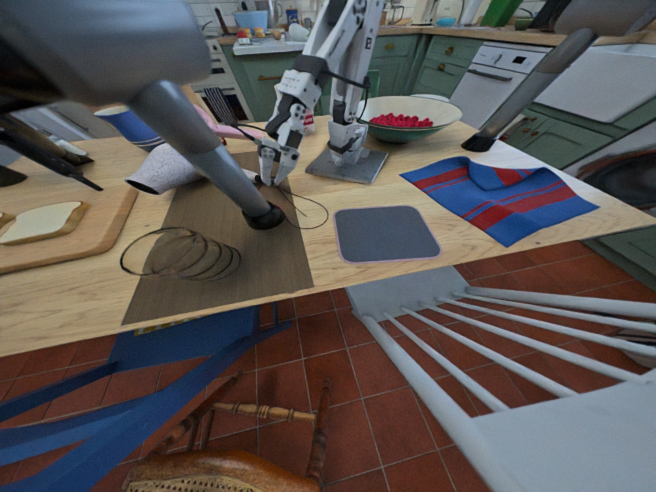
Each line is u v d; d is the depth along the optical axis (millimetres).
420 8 1544
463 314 833
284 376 705
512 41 1039
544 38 920
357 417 629
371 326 370
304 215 314
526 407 137
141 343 440
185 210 330
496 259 1004
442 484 535
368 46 201
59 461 144
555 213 298
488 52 1168
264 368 726
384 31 1536
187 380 253
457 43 1341
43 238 268
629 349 177
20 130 299
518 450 106
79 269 258
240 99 1822
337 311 853
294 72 198
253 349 765
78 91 83
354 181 368
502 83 1149
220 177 178
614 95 778
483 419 132
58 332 206
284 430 614
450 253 258
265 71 1077
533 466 97
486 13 1283
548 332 775
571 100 895
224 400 666
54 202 326
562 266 967
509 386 669
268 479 309
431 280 521
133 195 351
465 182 357
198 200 347
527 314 822
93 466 145
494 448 110
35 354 776
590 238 1009
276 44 964
